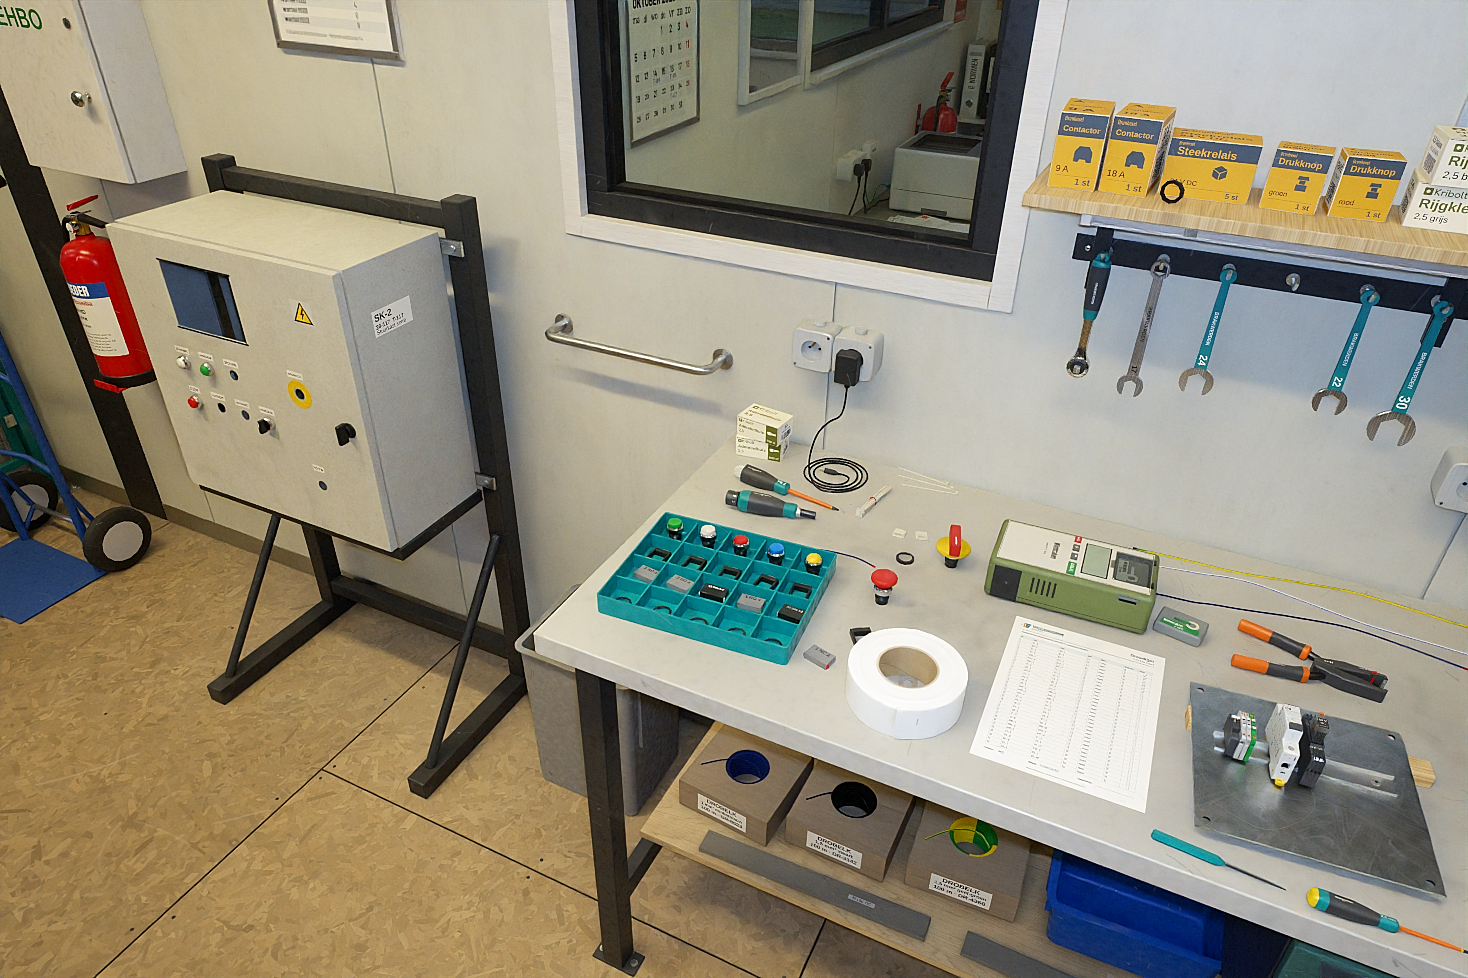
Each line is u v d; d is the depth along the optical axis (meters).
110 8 2.039
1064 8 1.322
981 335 1.607
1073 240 1.469
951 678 1.246
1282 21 1.228
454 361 2.001
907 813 1.860
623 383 2.003
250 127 2.124
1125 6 1.295
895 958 1.903
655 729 2.145
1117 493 1.636
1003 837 1.794
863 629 1.391
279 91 2.036
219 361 1.922
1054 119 1.400
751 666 1.336
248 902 1.985
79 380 2.965
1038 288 1.528
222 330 2.160
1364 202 1.191
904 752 1.208
